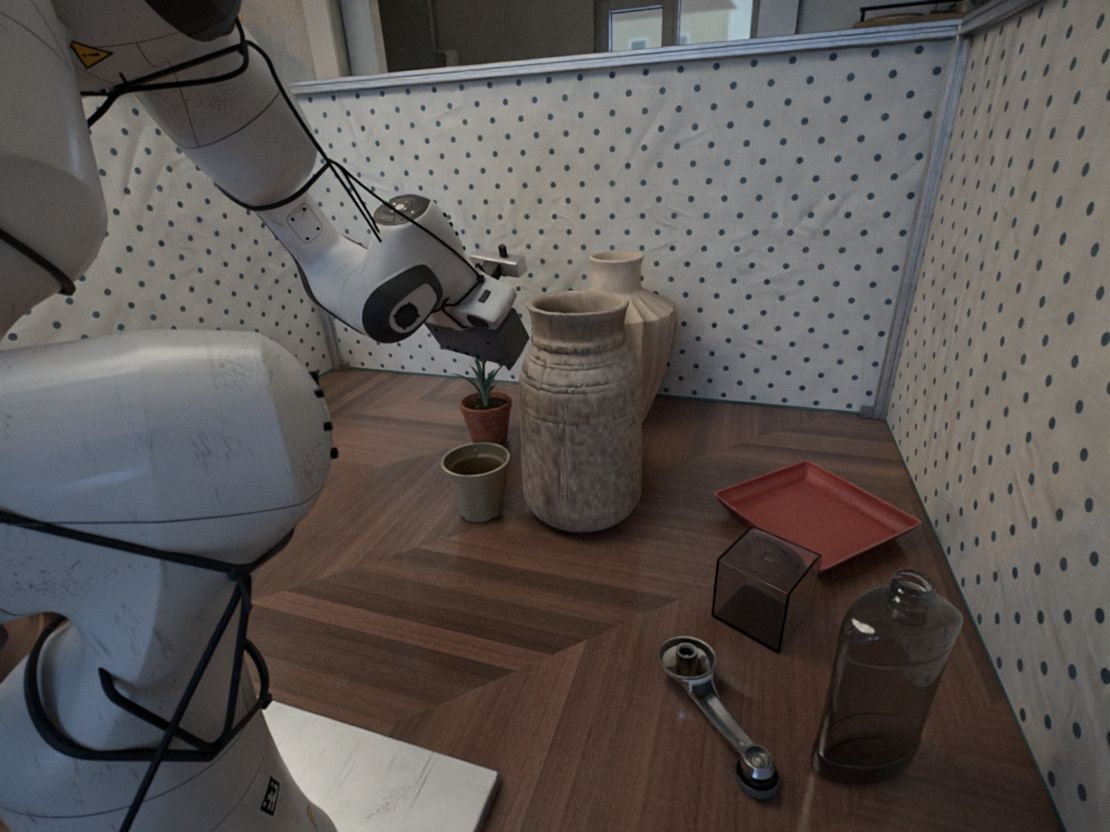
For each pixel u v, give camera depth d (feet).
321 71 4.611
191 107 1.459
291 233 2.165
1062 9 1.754
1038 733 1.491
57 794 0.787
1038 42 1.889
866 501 2.476
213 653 0.882
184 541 0.745
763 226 3.148
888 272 3.050
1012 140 2.010
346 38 4.610
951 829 1.364
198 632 0.826
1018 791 1.436
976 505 1.998
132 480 0.690
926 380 2.664
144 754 0.819
